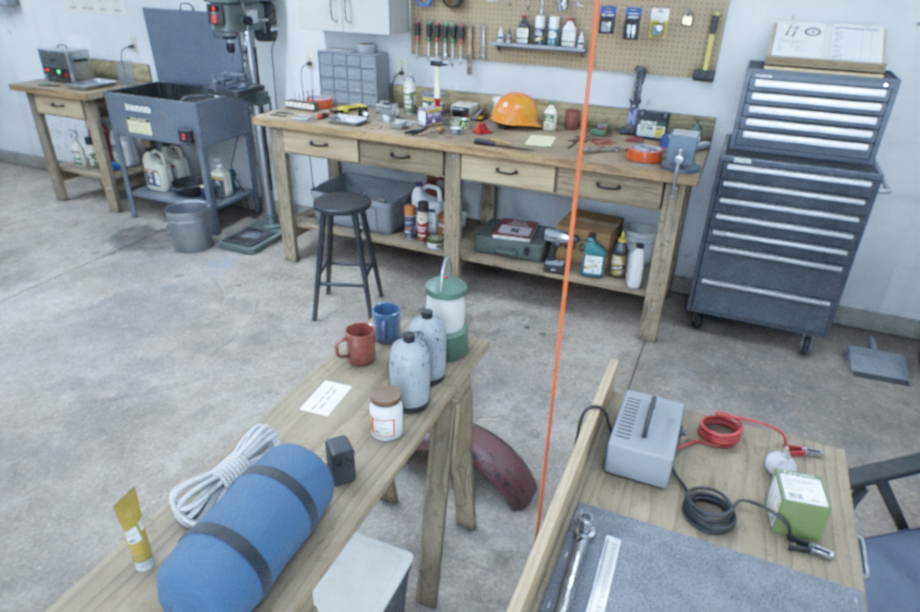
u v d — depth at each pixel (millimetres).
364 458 1426
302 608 1129
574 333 3359
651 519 1157
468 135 3337
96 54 4800
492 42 3483
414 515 2248
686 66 3241
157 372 2968
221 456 1421
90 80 4535
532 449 2562
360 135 3373
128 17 4531
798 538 1110
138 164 4953
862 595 1020
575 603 995
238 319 3408
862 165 2825
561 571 1047
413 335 1505
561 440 2614
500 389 2911
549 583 1027
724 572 1052
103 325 3324
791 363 3154
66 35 4836
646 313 3244
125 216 4668
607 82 3445
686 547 1095
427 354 1523
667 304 3664
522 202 3946
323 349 3170
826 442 2640
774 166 2866
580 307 3610
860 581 1051
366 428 1516
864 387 2989
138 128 4246
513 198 3959
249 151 4517
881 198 3171
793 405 2855
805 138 2856
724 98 3255
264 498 1104
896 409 2846
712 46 3157
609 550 1084
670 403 1328
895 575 1493
